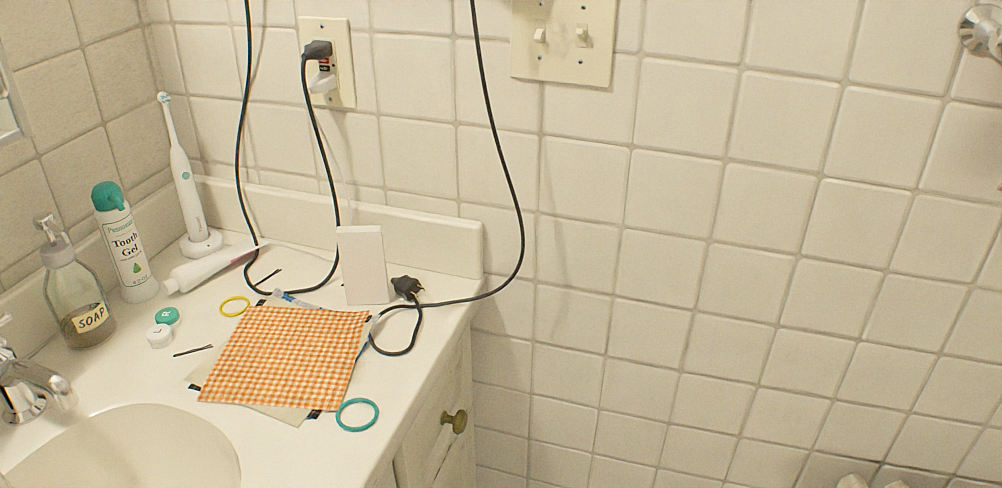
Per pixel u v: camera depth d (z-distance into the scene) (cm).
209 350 72.7
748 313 78.1
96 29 74.6
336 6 73.6
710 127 67.7
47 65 68.8
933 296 69.0
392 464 73.2
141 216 85.7
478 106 75.0
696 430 90.8
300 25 75.7
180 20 81.3
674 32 63.8
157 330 72.9
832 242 69.9
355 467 59.2
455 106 75.9
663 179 72.6
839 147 64.2
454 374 88.1
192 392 66.7
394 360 72.3
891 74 58.8
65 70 71.4
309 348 72.8
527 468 106.9
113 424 65.1
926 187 63.2
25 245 70.0
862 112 61.6
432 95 76.0
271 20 77.2
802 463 88.1
